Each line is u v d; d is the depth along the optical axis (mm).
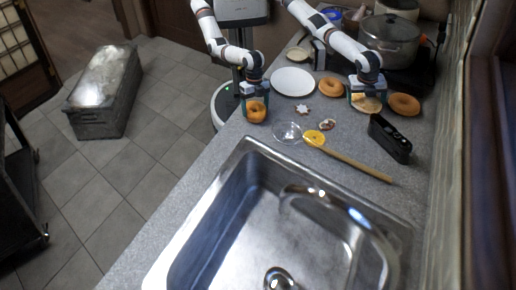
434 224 618
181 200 877
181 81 2678
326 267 812
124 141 2171
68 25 4139
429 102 1048
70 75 3036
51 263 1536
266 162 973
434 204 666
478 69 686
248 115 1080
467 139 564
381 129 907
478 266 386
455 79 771
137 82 2678
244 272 831
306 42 1482
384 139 905
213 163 968
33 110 2638
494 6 667
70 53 3436
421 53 1190
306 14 1298
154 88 2649
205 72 2739
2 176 1319
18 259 1577
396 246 693
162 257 752
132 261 757
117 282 723
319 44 1259
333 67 1244
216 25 1426
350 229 824
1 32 2316
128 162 2006
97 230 1645
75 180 1947
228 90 2123
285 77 1271
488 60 707
